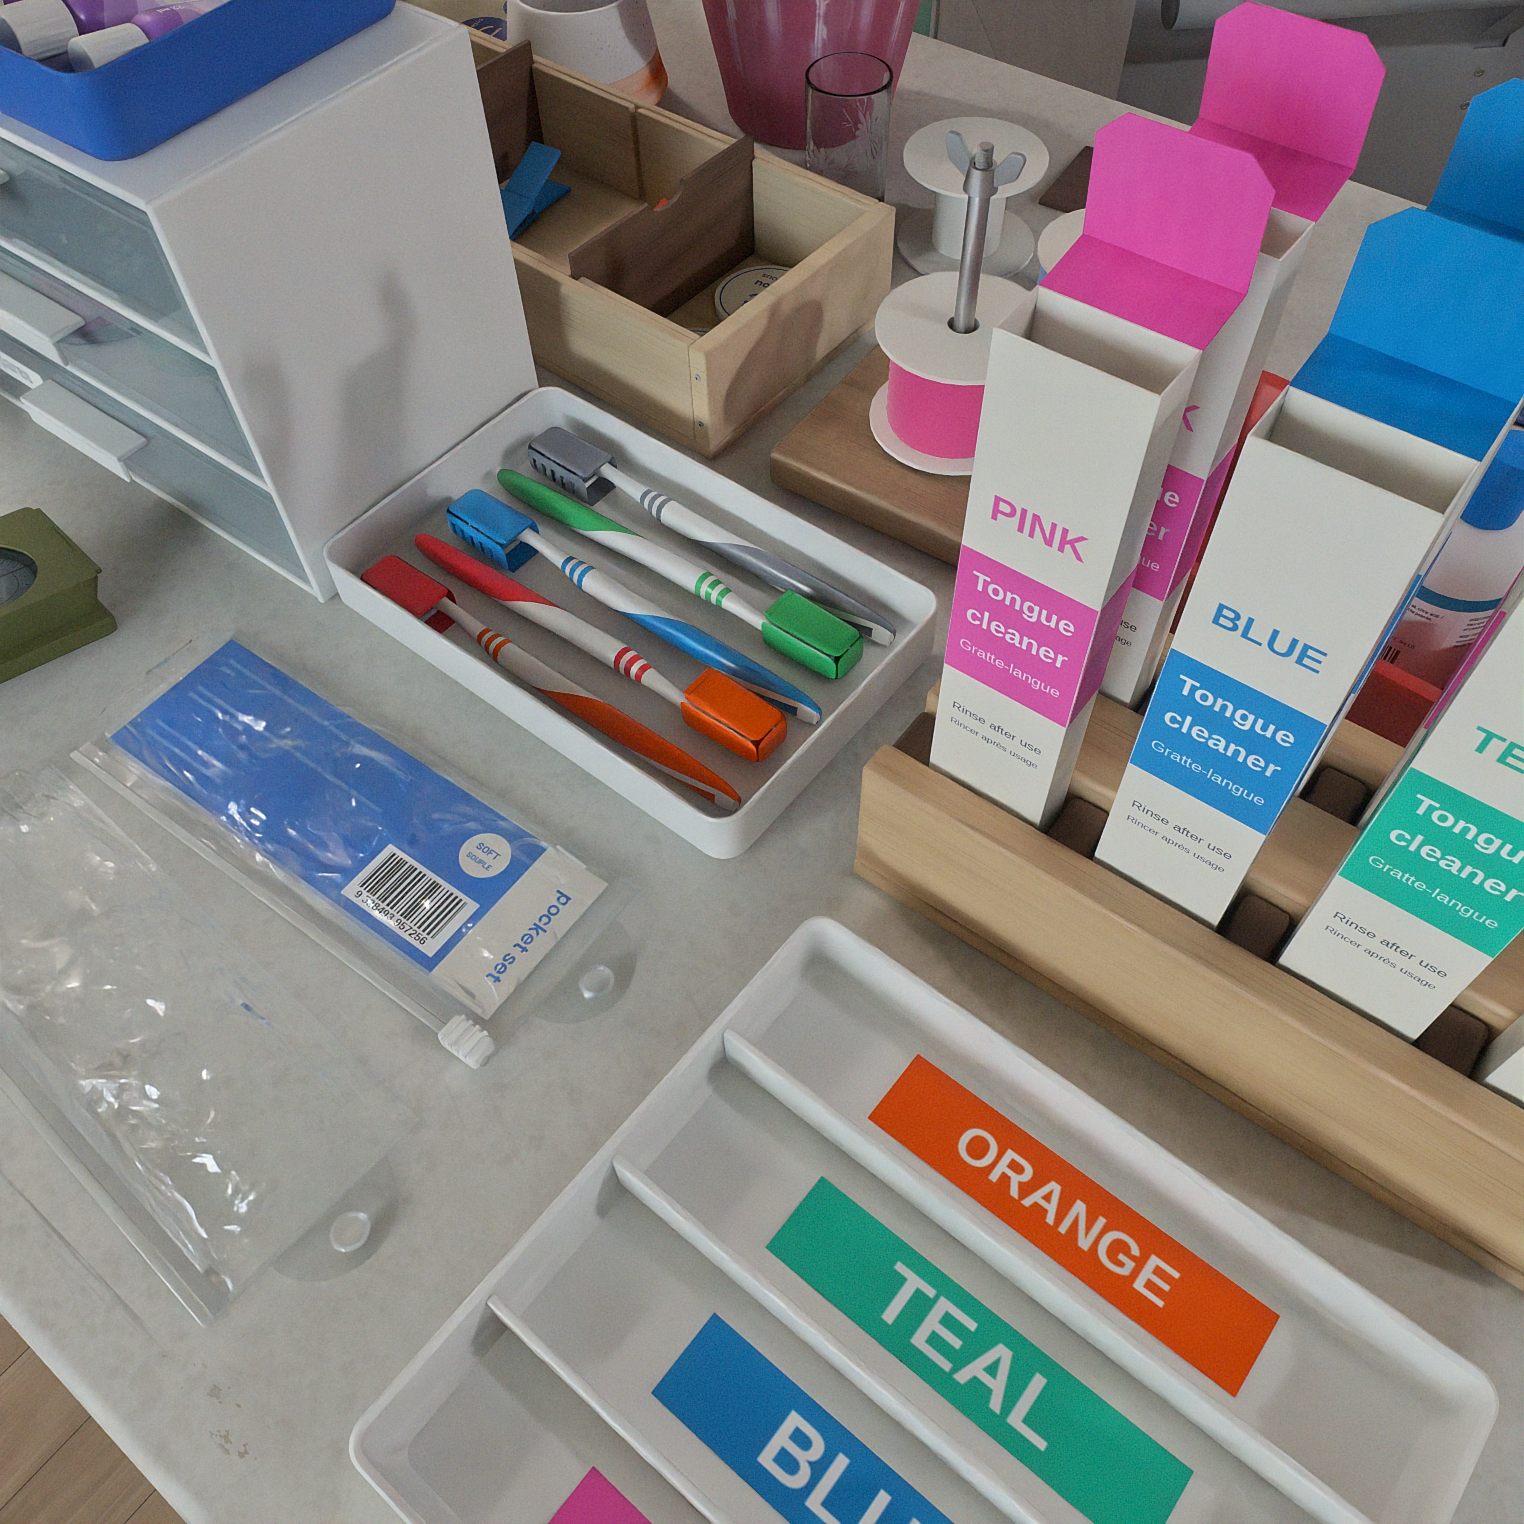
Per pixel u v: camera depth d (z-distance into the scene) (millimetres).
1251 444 246
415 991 416
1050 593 308
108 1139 390
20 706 487
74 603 489
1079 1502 326
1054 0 1019
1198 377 308
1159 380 270
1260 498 253
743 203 608
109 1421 346
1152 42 864
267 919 432
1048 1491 328
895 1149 379
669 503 519
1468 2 796
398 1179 381
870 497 514
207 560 530
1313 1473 329
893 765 388
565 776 464
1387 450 249
